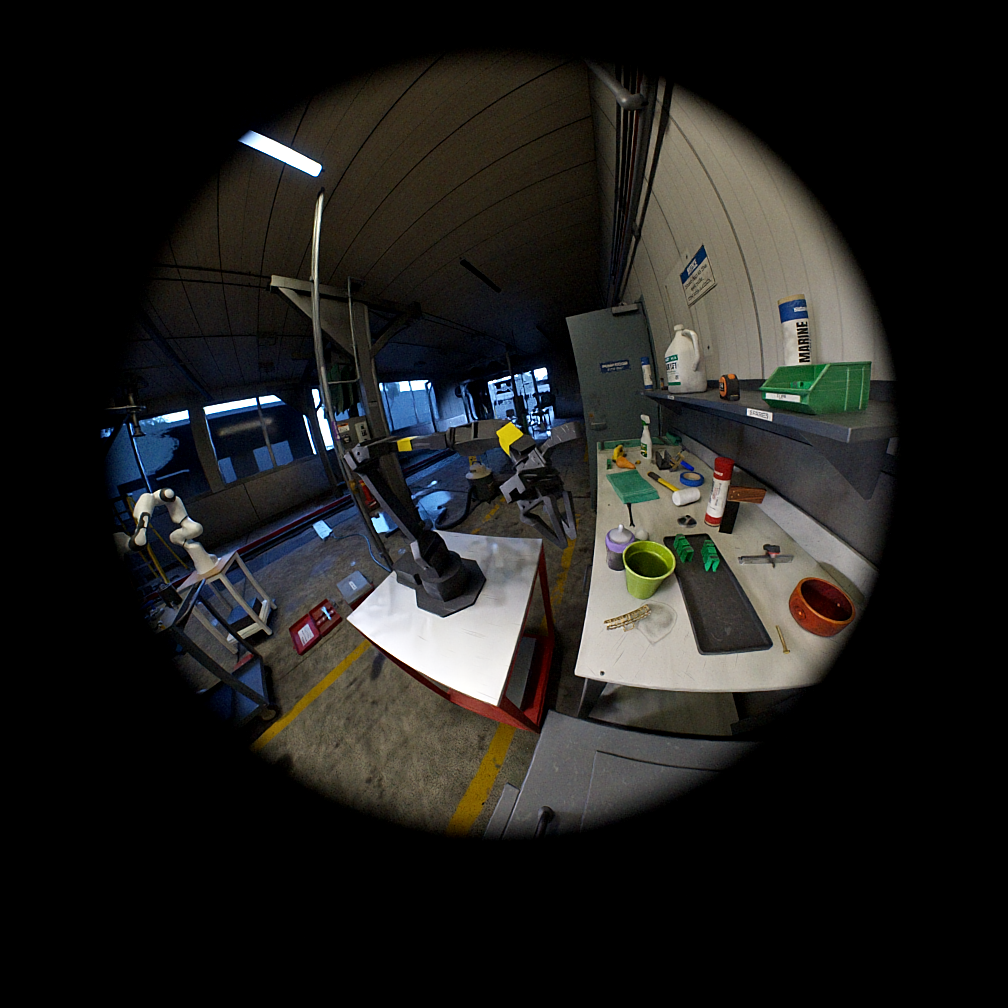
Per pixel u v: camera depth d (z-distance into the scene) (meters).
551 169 0.852
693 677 0.125
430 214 1.209
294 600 1.057
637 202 0.619
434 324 3.935
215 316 0.881
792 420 0.125
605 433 1.781
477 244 1.815
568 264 2.430
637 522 0.559
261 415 2.954
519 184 1.014
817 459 0.167
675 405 1.034
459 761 0.261
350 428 1.724
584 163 0.764
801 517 0.192
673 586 0.301
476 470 2.705
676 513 0.522
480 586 0.433
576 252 2.119
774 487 0.305
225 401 2.165
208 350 1.158
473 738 0.356
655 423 1.533
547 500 0.233
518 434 0.313
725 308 0.410
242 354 1.745
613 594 0.348
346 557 1.783
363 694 0.493
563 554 1.511
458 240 1.677
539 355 9.344
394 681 0.601
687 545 0.357
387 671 0.654
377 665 0.680
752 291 0.266
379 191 0.795
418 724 0.399
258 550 1.724
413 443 0.348
